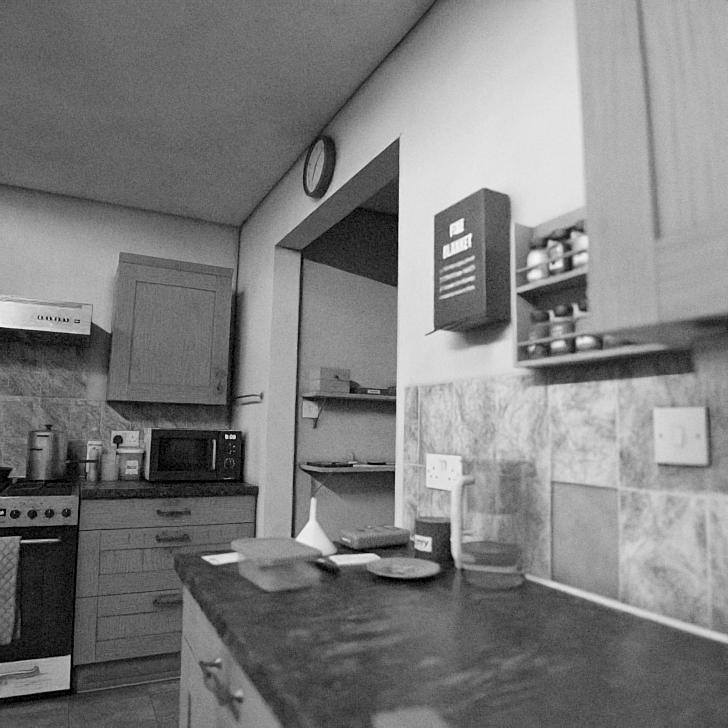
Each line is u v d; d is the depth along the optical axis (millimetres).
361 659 674
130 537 2404
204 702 981
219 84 1952
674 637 748
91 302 2955
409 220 1597
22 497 2203
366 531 1338
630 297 583
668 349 802
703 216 522
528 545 1082
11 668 2121
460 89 1412
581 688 597
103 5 1558
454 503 990
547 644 728
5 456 2689
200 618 1047
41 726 2008
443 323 1271
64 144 2379
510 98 1234
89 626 2289
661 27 571
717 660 665
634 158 588
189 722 1110
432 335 1451
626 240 592
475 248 1185
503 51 1266
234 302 3338
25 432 2742
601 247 621
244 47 1752
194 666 1072
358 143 1949
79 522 2314
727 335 564
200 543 2544
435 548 1193
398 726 467
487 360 1247
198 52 1776
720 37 512
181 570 1125
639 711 542
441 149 1473
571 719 529
